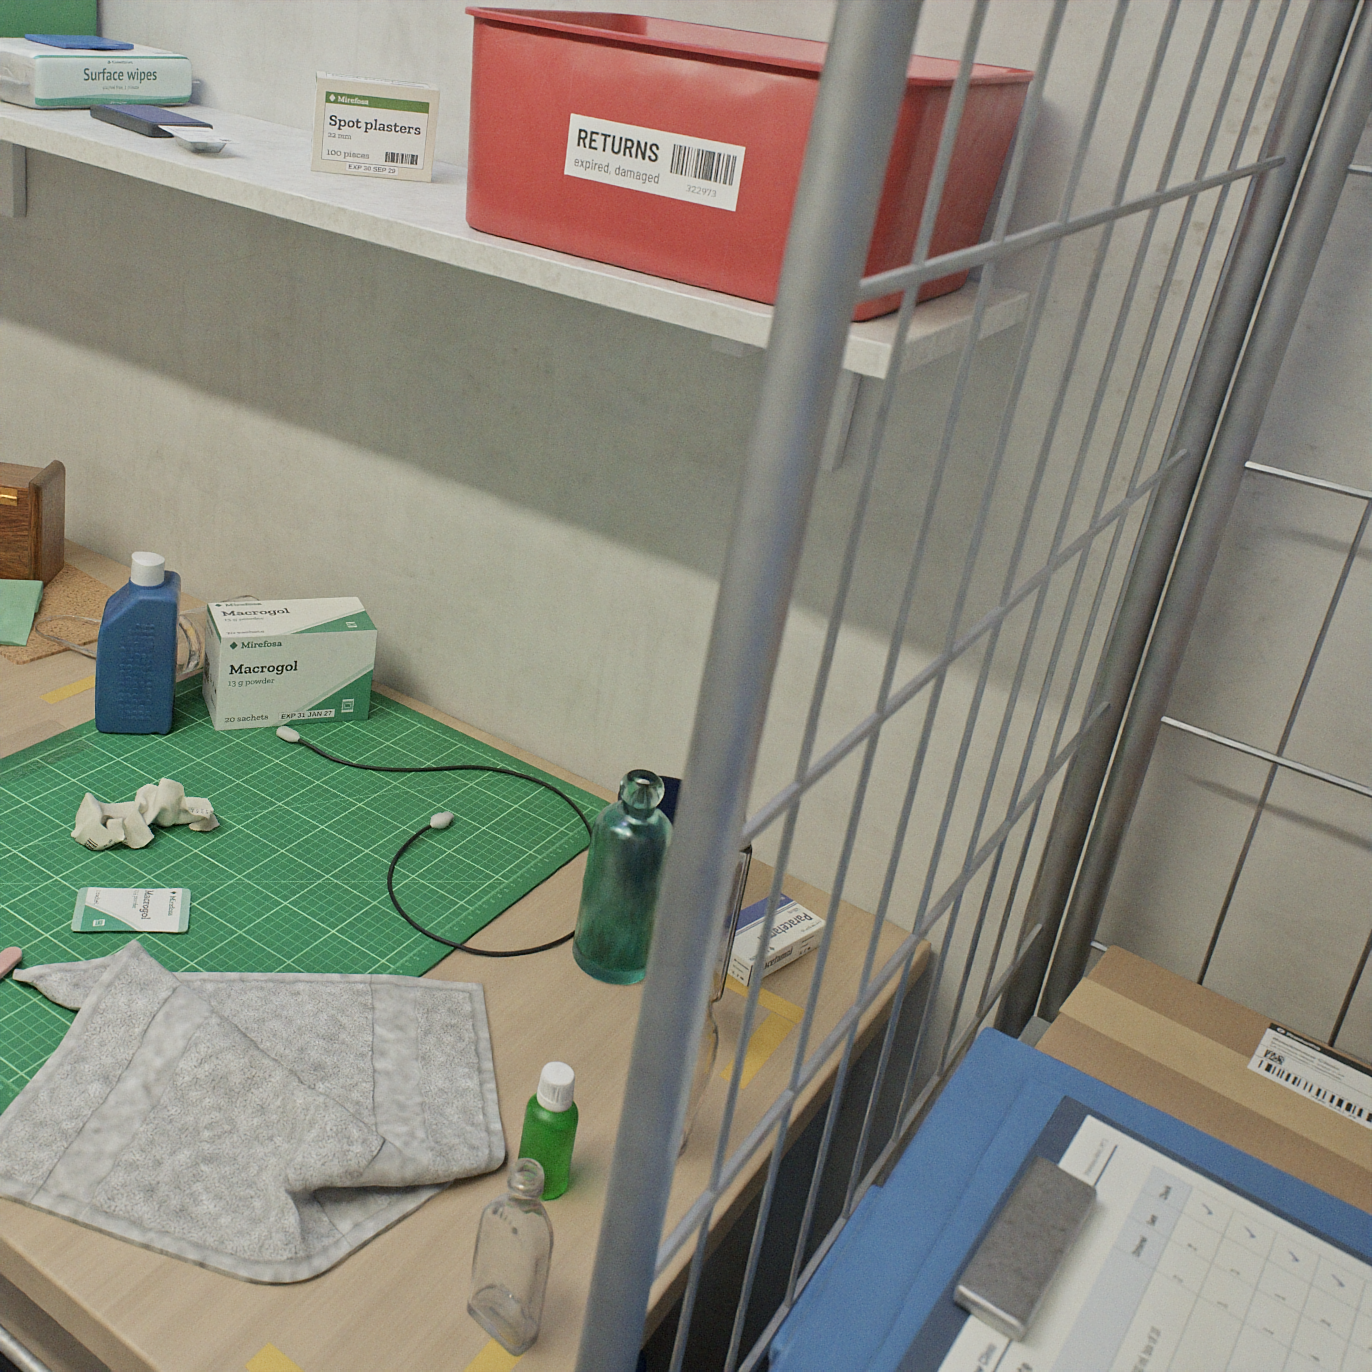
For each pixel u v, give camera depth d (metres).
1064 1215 0.671
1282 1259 0.678
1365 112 0.911
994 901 1.230
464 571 1.477
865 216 0.400
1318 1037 1.111
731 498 1.283
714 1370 1.528
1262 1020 0.992
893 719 1.244
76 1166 0.936
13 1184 0.922
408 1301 0.882
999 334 1.121
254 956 1.137
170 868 1.226
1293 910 1.099
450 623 1.504
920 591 1.204
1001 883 1.223
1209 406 0.990
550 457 1.384
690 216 0.979
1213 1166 0.731
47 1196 0.917
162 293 1.635
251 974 1.112
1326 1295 0.663
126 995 1.051
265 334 1.560
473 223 1.086
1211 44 1.001
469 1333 0.868
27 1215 0.909
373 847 1.284
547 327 1.352
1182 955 1.153
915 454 1.179
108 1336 0.850
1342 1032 1.101
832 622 0.519
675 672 1.359
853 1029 0.733
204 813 1.266
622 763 1.418
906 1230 0.670
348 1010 1.088
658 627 1.358
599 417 1.342
